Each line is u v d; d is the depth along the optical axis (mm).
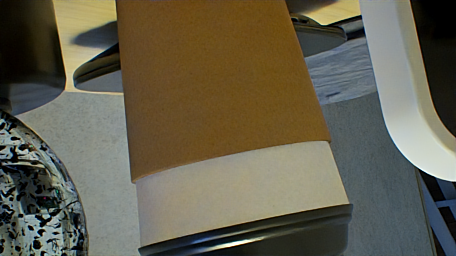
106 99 3093
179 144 392
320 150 403
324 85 818
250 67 394
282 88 397
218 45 394
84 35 557
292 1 576
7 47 411
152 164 398
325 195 397
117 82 568
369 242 4233
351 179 4210
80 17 520
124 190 3076
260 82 394
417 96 339
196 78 392
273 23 404
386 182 4523
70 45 572
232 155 389
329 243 397
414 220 4715
